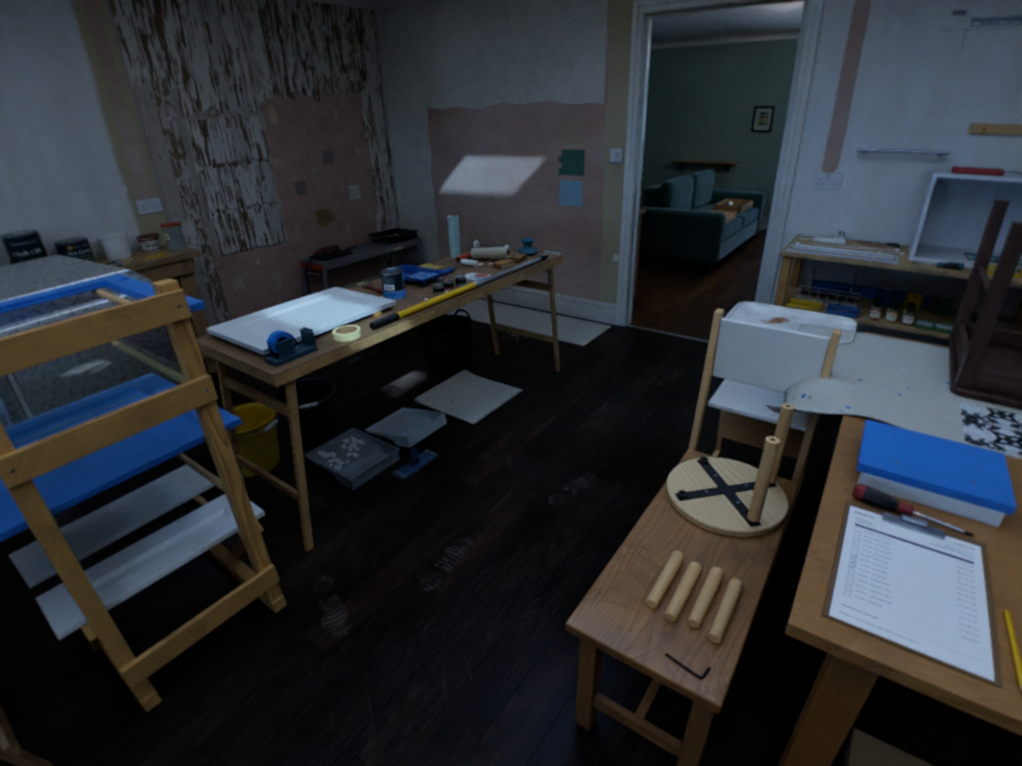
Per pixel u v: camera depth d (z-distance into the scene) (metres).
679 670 1.007
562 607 1.682
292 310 2.081
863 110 2.584
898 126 2.525
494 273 2.581
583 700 1.282
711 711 1.026
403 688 1.448
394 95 4.326
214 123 3.357
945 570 0.823
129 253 2.988
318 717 1.376
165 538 1.560
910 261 2.385
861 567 0.839
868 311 2.643
